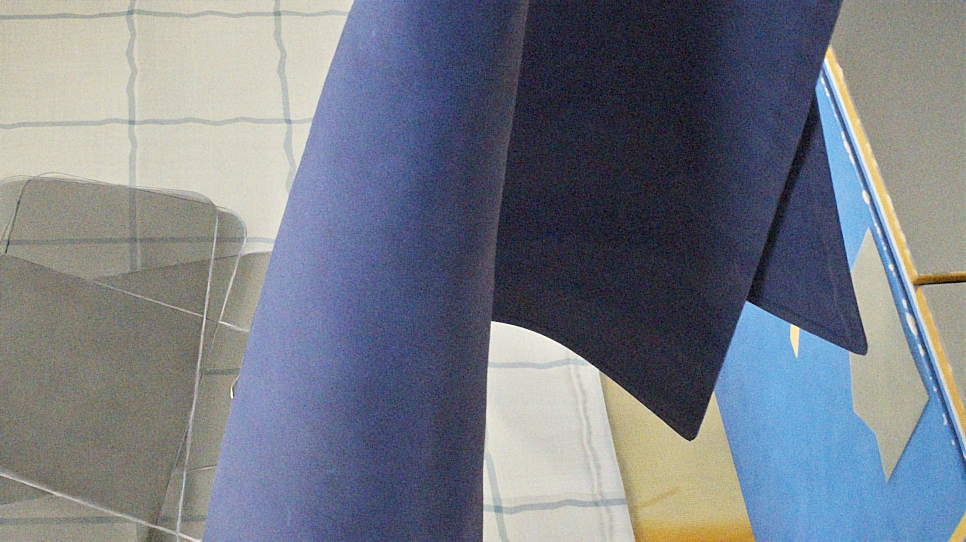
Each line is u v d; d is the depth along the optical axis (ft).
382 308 1.116
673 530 1.772
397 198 1.065
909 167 1.471
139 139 1.979
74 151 1.962
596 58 1.230
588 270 1.432
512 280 1.488
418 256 1.087
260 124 2.014
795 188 1.212
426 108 1.027
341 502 1.222
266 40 2.091
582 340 1.515
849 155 1.513
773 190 1.209
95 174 1.946
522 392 1.844
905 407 1.427
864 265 1.493
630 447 1.823
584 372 1.868
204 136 1.995
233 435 1.307
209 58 2.064
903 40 1.560
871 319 1.484
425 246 1.082
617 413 1.846
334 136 1.080
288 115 2.027
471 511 1.277
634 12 1.179
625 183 1.322
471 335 1.149
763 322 1.725
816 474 1.612
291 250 1.156
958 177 1.471
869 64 1.536
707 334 1.380
